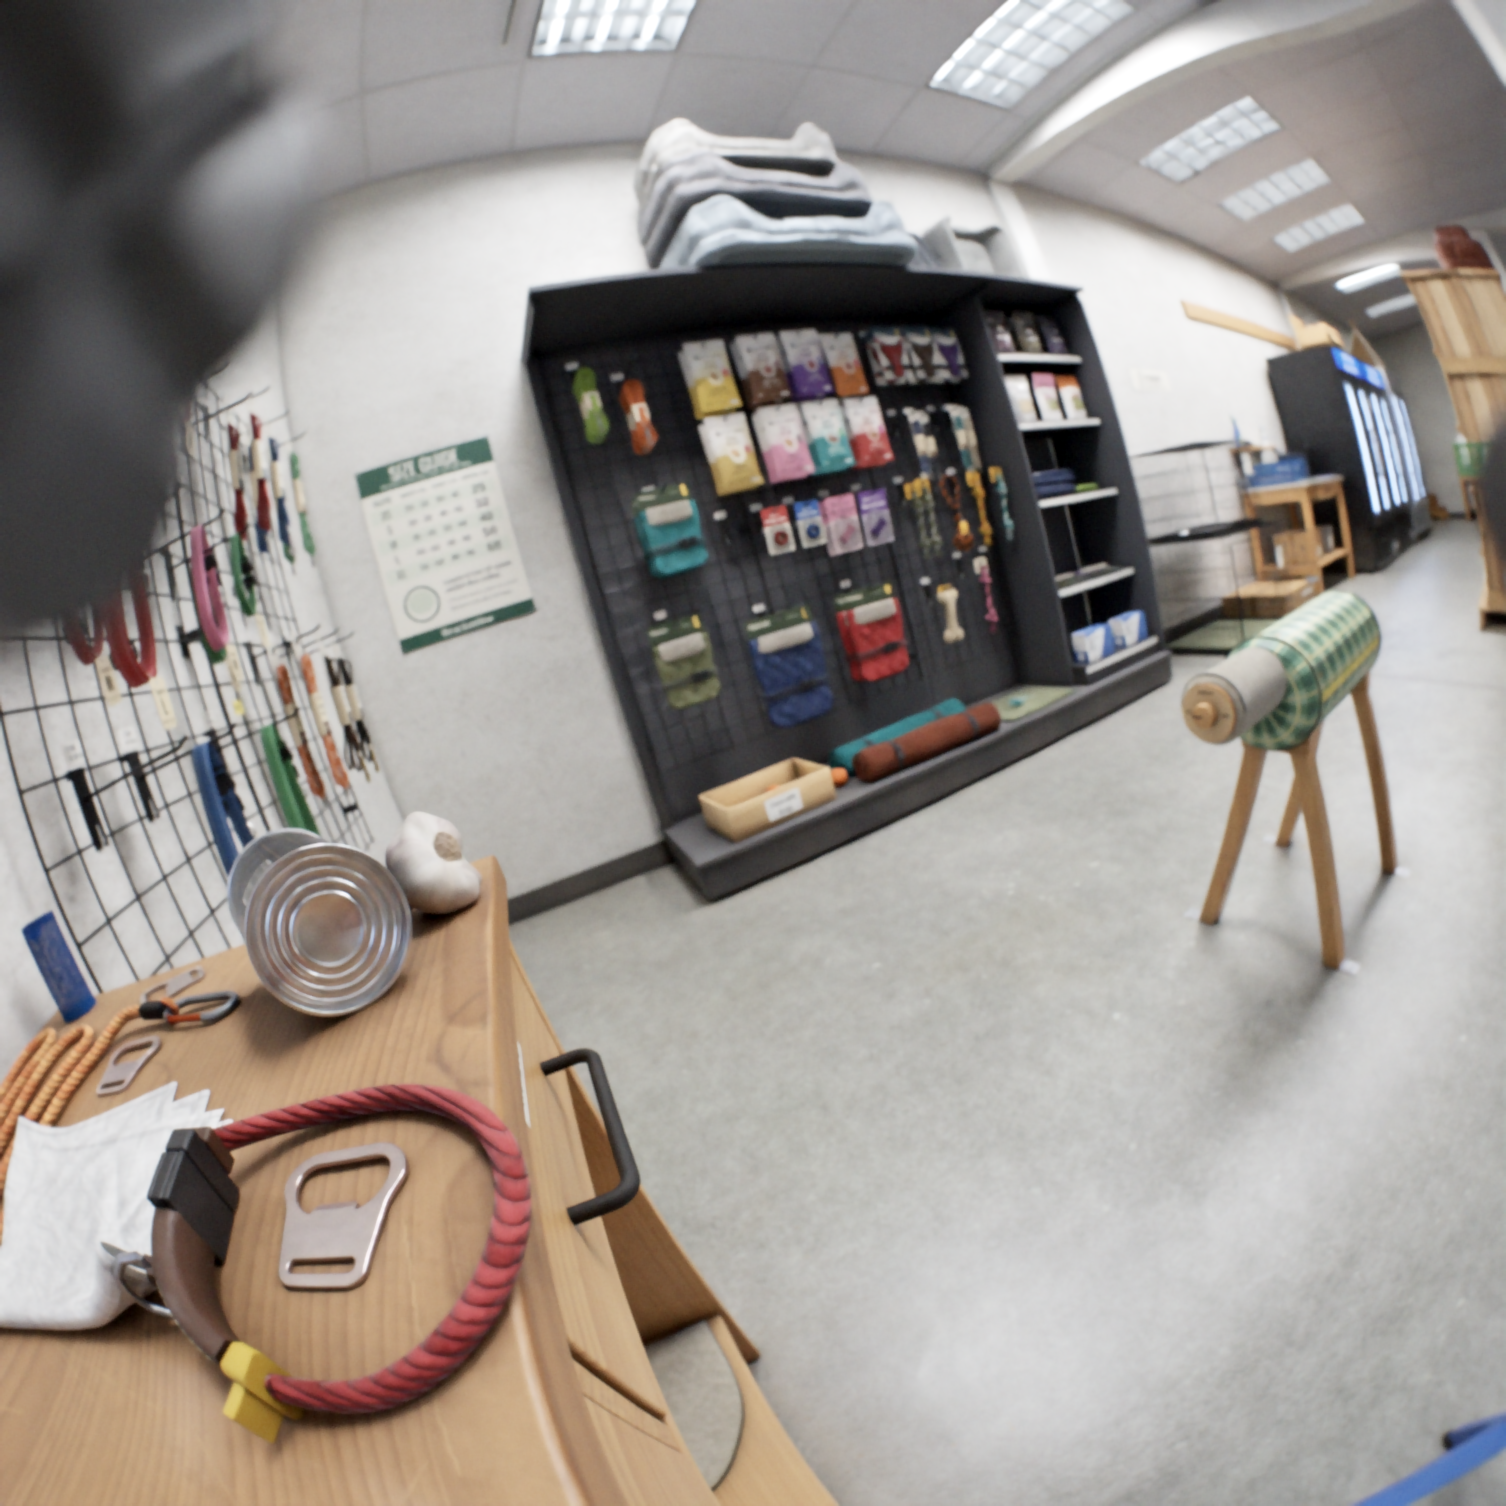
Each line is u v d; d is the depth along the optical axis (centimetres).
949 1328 58.4
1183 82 154.3
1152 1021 100.3
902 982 138.8
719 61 163.6
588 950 193.3
